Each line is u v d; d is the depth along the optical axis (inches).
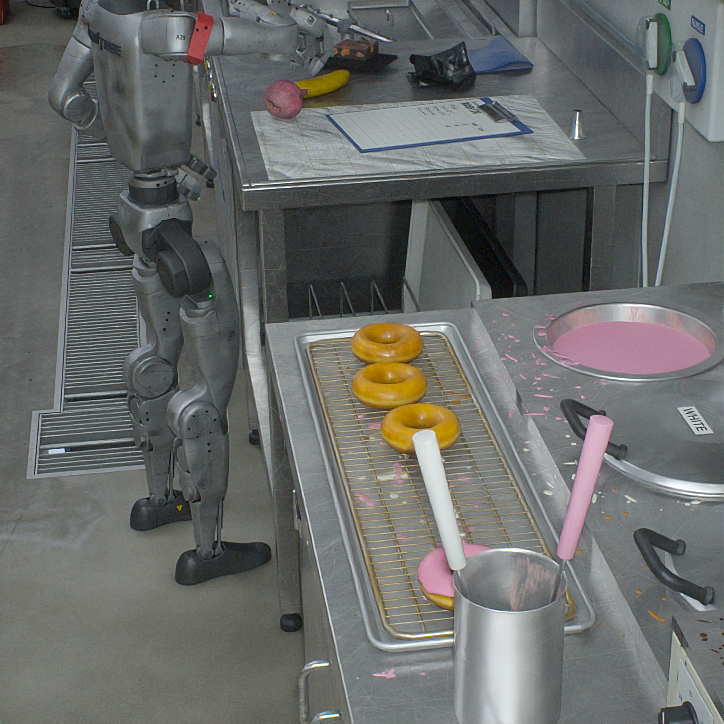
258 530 130.73
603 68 114.93
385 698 54.34
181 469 120.68
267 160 105.92
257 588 123.12
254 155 107.06
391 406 71.97
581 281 129.06
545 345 76.99
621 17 112.52
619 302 81.76
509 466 67.61
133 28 106.32
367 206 138.38
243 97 119.42
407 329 77.54
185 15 104.91
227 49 106.35
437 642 56.25
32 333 166.68
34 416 149.70
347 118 113.31
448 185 103.00
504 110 113.31
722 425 67.46
